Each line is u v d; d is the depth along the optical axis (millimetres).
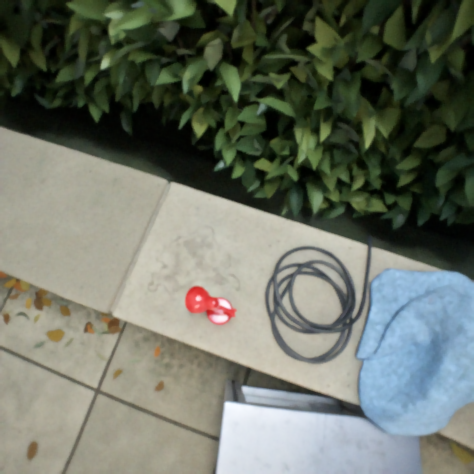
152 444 991
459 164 614
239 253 608
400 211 811
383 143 680
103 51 681
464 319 437
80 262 600
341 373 548
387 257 609
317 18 476
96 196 639
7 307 1109
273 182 779
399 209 809
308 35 648
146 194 642
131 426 1006
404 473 570
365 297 578
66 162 661
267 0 499
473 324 429
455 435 520
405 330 515
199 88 702
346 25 600
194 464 976
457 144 614
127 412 1018
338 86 538
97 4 532
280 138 698
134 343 1081
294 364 552
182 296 584
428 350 500
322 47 511
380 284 561
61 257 602
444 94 511
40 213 628
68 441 987
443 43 399
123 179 651
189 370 1057
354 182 742
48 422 1003
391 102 615
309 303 582
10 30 672
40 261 600
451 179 698
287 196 835
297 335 566
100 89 856
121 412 1018
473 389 433
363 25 444
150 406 1024
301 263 595
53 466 968
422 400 465
